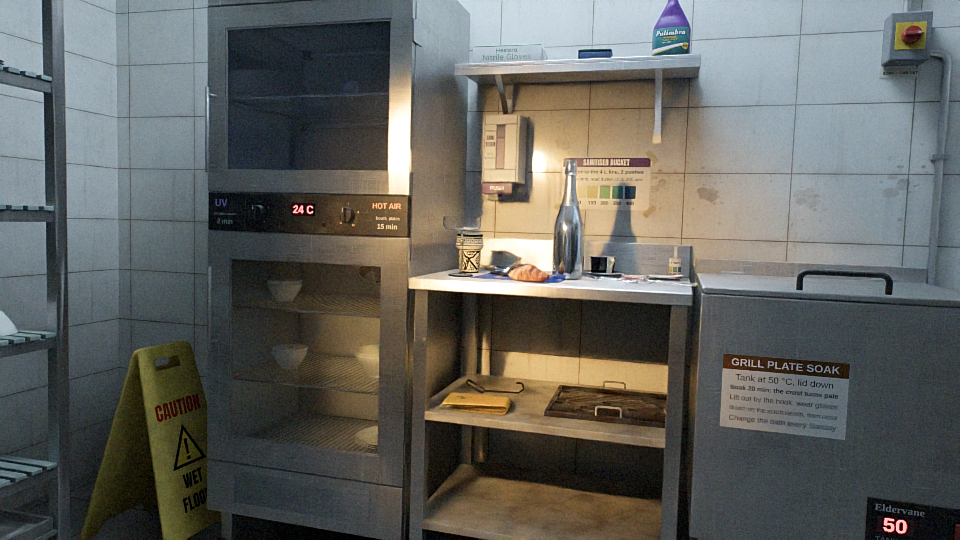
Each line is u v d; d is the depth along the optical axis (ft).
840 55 6.224
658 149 6.726
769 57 6.393
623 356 6.940
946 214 6.056
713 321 5.010
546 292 5.358
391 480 5.980
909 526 4.706
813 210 6.359
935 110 6.036
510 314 7.259
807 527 4.907
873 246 6.234
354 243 5.954
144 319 8.648
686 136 6.644
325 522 6.195
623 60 6.013
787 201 6.418
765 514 4.983
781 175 6.420
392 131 5.790
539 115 7.048
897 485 4.725
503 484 6.728
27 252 7.497
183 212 8.387
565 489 6.650
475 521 5.882
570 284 5.500
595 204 6.924
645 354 6.876
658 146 6.725
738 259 6.571
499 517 5.976
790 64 6.346
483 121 6.845
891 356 4.690
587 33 6.861
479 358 7.388
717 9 6.500
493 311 7.312
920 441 4.669
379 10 5.762
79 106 8.051
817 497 4.876
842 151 6.262
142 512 7.483
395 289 5.865
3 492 5.849
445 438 7.036
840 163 6.273
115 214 8.632
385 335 5.917
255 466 6.386
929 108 6.048
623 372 6.949
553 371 7.159
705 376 5.048
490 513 6.052
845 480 4.817
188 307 8.446
